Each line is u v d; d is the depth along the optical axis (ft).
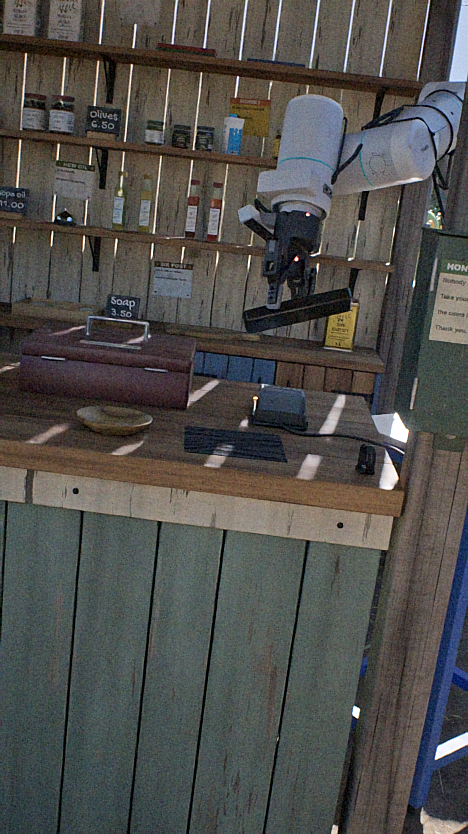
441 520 4.235
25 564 4.428
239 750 4.619
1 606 4.531
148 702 4.580
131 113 10.717
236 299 11.191
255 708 4.555
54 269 11.223
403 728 4.513
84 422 4.409
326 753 4.593
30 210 11.061
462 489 4.193
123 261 11.150
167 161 10.831
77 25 9.997
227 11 10.379
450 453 4.154
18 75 10.681
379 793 4.612
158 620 4.464
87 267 11.195
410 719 4.498
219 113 10.661
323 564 4.342
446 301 3.576
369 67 10.447
